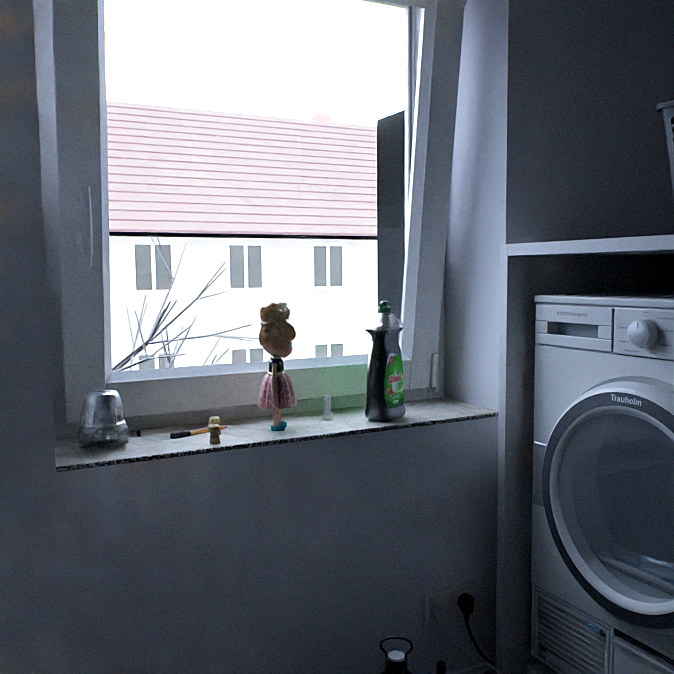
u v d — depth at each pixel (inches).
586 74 69.86
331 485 60.61
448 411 68.76
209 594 56.39
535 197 68.20
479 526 68.36
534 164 67.81
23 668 50.47
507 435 63.90
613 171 72.57
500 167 67.05
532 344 64.36
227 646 57.46
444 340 76.43
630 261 69.18
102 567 52.41
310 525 60.01
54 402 58.88
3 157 47.27
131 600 53.59
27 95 47.62
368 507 62.48
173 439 58.21
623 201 73.56
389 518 63.58
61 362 58.87
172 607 55.10
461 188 72.44
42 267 48.90
